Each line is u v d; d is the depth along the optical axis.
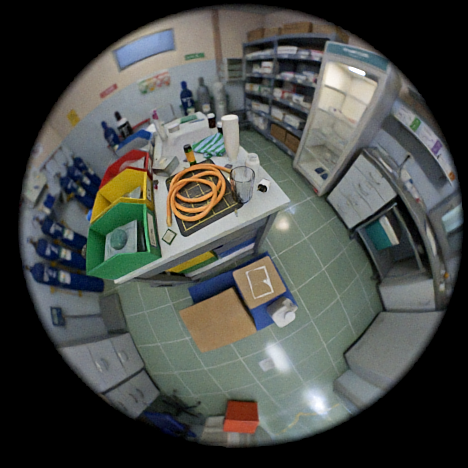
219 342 0.581
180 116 1.686
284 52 0.519
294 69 0.851
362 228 1.081
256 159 0.358
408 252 0.635
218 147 0.497
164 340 0.817
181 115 1.678
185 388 0.535
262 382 0.618
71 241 0.665
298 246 1.228
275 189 0.409
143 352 0.698
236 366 0.728
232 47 0.726
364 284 0.974
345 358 0.590
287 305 0.763
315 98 0.694
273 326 0.912
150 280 0.448
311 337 0.819
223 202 0.388
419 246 0.369
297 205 1.435
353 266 1.086
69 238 0.633
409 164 0.429
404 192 0.448
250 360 0.759
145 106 1.154
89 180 1.133
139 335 0.796
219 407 0.412
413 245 0.422
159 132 0.555
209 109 1.650
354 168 0.835
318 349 0.741
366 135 0.602
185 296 1.042
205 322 0.641
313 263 1.145
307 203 1.446
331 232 1.277
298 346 0.792
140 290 1.035
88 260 0.192
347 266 1.095
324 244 1.222
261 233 0.638
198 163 0.477
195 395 0.494
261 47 0.759
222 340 0.588
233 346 0.834
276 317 0.656
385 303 0.716
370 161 0.641
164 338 0.828
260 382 0.619
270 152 1.888
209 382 0.616
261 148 1.940
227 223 0.360
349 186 0.984
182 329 0.894
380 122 0.461
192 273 0.933
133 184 0.399
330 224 1.320
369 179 0.729
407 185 0.440
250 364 0.737
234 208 0.369
